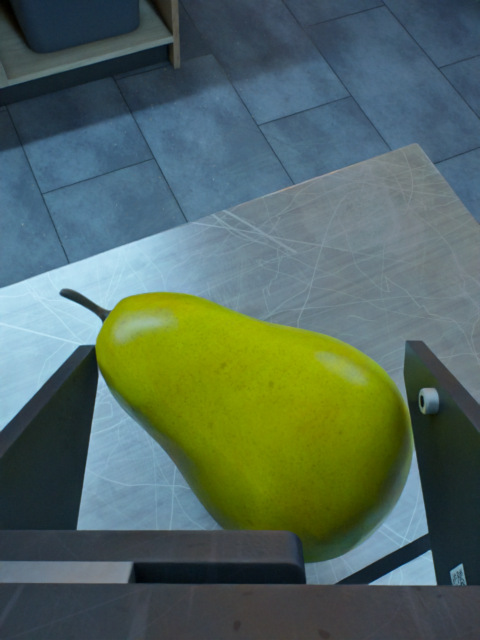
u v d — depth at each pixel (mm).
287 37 1657
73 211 1353
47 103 1492
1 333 252
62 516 127
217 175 1426
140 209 1368
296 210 290
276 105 1539
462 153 1507
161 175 1415
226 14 1683
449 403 117
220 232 282
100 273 268
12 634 63
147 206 1372
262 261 276
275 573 79
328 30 1680
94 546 83
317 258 279
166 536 84
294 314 265
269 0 1721
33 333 253
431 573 221
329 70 1609
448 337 265
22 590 70
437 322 268
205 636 62
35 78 1405
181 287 267
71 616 66
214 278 271
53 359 248
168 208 1374
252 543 82
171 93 1535
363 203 295
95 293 263
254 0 1717
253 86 1564
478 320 270
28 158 1412
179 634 63
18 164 1402
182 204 1381
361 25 1699
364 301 270
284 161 1458
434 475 128
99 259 271
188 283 269
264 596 68
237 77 1575
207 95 1539
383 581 218
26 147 1426
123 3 1385
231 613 65
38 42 1382
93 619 65
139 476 229
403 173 305
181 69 1575
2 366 246
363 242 285
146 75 1557
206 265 273
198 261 274
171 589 69
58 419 125
